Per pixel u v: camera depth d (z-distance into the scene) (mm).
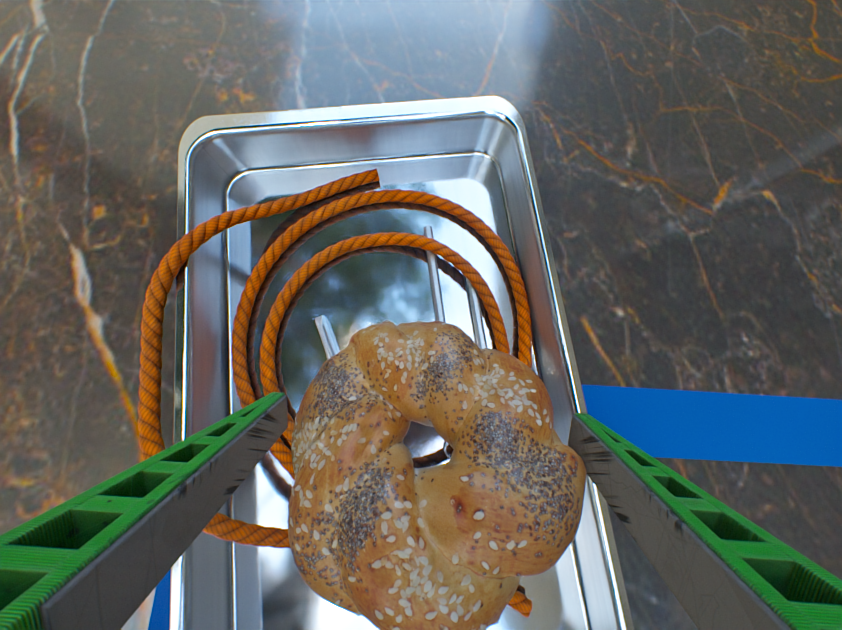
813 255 208
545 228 166
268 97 211
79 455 164
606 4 241
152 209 192
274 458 167
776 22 246
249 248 189
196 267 158
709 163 218
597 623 150
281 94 212
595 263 199
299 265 188
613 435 82
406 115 175
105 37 213
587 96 224
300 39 221
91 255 184
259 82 213
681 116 224
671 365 189
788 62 239
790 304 200
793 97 232
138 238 188
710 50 237
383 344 100
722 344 193
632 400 183
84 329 176
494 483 74
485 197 203
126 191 193
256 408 84
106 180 194
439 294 183
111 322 178
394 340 101
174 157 199
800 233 211
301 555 75
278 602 155
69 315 177
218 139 170
